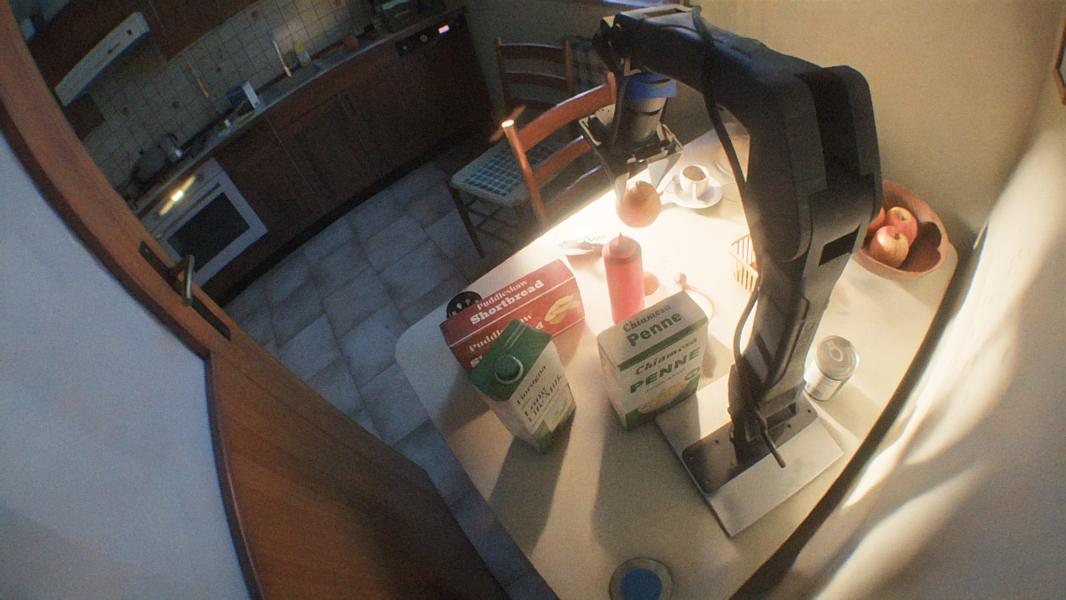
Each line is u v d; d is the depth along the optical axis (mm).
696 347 489
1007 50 395
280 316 2035
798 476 487
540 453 595
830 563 314
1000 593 72
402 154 2428
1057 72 226
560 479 566
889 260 617
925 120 685
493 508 556
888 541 230
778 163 232
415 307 1867
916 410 436
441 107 2396
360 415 1575
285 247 2322
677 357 483
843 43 751
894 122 766
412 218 2283
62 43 792
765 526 467
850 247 272
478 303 642
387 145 2331
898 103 725
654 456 561
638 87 429
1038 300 195
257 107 1821
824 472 488
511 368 450
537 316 650
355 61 1865
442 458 1412
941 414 319
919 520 205
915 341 559
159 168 1677
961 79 540
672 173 916
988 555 99
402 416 1542
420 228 2210
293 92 1754
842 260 281
